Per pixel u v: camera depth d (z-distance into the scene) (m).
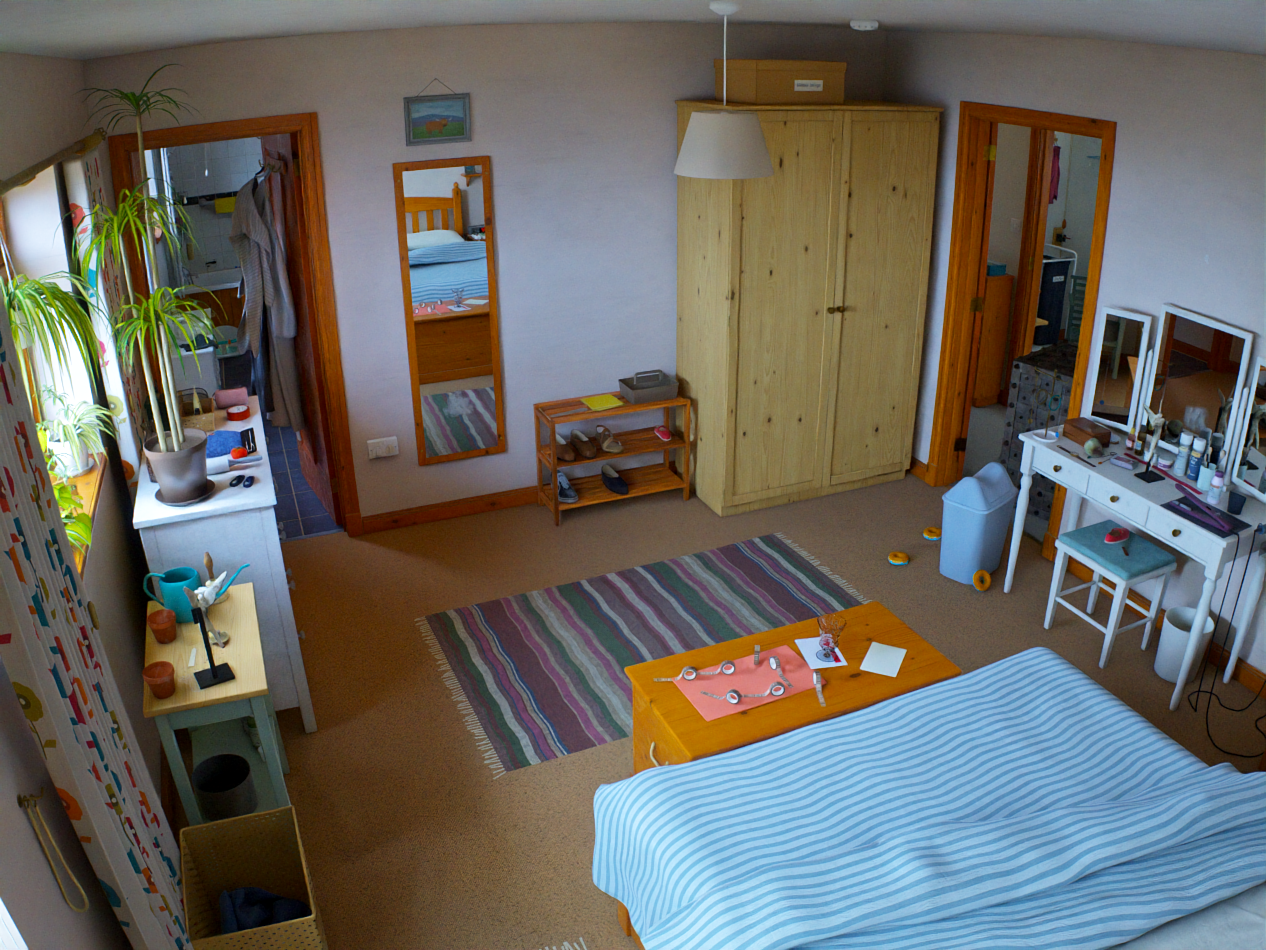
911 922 1.832
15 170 2.234
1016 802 2.236
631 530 4.890
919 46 4.729
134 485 3.313
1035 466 3.967
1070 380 4.578
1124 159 3.695
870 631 3.156
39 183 2.788
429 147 4.305
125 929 1.723
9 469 1.530
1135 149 3.629
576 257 4.782
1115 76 3.631
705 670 2.977
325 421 4.727
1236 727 3.273
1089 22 2.463
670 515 5.036
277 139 4.405
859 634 3.142
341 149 4.156
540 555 4.665
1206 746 3.195
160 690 2.393
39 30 1.678
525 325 4.813
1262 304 3.212
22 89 2.358
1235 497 3.244
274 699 3.334
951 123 4.642
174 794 3.097
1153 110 3.494
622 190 4.740
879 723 2.550
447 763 3.300
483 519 5.019
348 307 4.439
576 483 5.172
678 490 5.309
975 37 4.341
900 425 5.222
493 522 4.987
